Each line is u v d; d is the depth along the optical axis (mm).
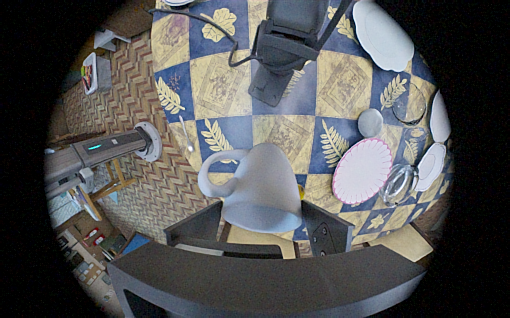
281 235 423
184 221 59
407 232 329
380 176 264
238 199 93
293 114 256
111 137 702
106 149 634
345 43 171
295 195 100
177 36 202
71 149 415
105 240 2235
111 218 2356
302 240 425
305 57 104
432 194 264
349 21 145
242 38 200
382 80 183
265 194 89
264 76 223
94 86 749
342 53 182
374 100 208
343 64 192
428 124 184
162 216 1709
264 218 151
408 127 208
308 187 326
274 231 135
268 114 264
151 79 892
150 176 1385
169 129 1088
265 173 105
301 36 87
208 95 260
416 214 315
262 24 98
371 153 250
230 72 234
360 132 237
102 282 1790
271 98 240
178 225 53
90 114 1118
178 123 296
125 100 997
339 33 164
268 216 152
